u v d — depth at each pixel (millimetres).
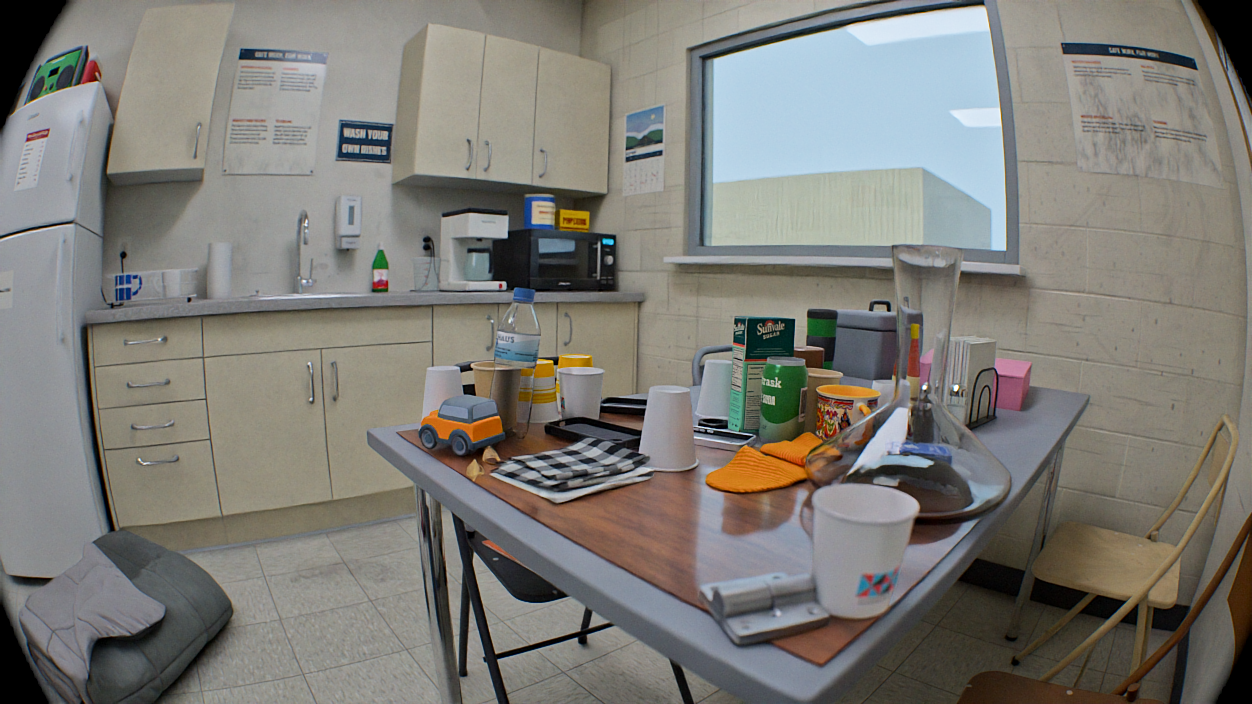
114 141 1452
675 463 707
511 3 2842
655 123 2771
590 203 3195
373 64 2427
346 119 2399
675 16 2602
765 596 376
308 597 1595
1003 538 1679
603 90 2948
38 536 1071
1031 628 1416
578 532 521
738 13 2322
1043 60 1402
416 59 2357
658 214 2811
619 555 477
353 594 1662
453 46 2368
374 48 2411
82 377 1332
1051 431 896
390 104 2528
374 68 2435
